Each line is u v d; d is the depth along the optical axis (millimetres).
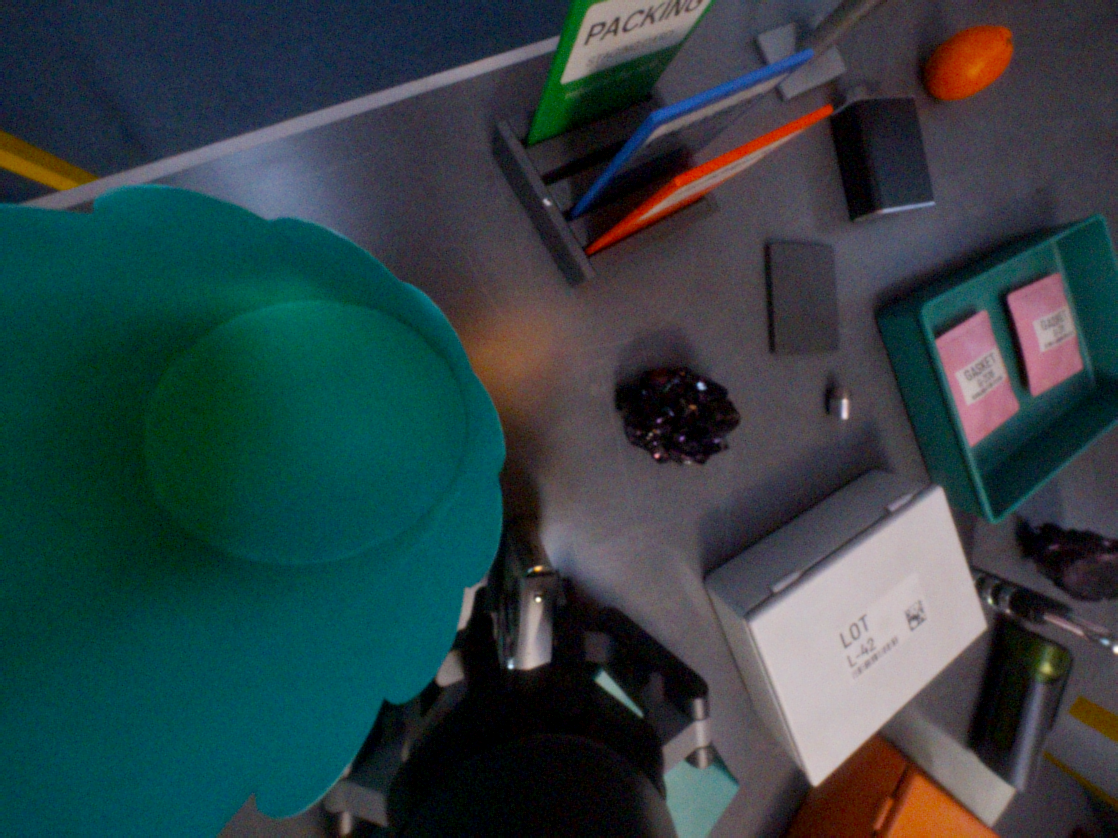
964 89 342
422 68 1042
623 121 233
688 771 217
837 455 321
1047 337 376
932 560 279
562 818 76
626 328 267
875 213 308
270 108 937
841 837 274
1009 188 398
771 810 293
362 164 221
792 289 302
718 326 290
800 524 295
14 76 804
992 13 397
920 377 321
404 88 233
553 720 119
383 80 1012
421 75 1040
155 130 871
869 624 259
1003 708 350
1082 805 1516
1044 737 332
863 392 331
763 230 304
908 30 359
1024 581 390
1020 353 390
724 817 281
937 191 365
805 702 242
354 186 220
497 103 245
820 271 311
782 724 249
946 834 276
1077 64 441
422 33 1044
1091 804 1583
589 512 256
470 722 116
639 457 268
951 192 371
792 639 241
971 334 352
